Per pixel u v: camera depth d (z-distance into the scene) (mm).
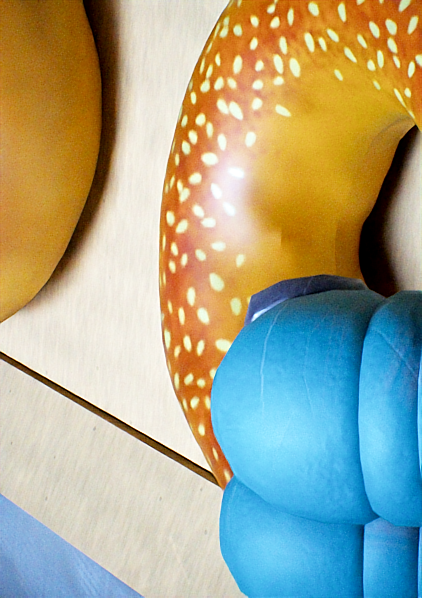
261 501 115
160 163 345
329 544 113
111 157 361
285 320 101
